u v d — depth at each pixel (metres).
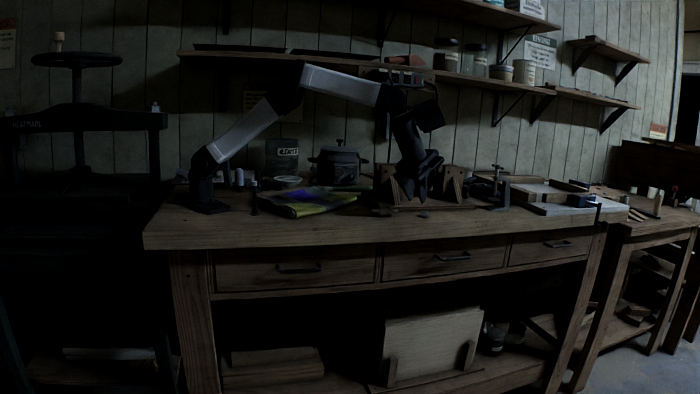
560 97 1.818
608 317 1.307
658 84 2.079
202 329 0.837
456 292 1.412
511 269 1.084
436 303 1.325
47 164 1.194
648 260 1.884
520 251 1.074
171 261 0.777
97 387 1.253
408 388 1.205
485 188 1.194
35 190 0.865
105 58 0.865
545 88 1.586
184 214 0.827
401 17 1.468
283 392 1.150
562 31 1.725
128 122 0.959
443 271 1.000
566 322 1.281
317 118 1.476
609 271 1.265
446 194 1.059
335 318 1.731
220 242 0.751
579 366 1.366
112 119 0.942
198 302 0.818
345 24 1.412
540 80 1.752
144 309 1.448
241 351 1.218
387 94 0.794
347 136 1.530
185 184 1.120
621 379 1.446
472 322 1.261
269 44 1.348
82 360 1.008
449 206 1.006
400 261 0.949
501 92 1.697
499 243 1.038
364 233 0.843
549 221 1.017
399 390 1.194
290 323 1.667
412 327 1.181
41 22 1.059
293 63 0.784
